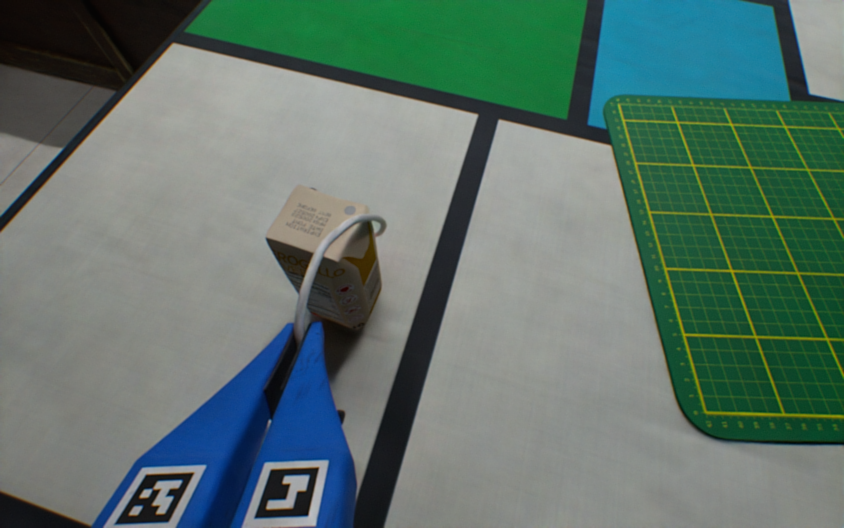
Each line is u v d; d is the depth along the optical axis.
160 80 0.381
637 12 0.454
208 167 0.336
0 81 1.382
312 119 0.364
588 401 0.259
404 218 0.319
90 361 0.261
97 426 0.244
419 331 0.277
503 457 0.243
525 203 0.329
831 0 0.476
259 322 0.276
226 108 0.367
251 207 0.319
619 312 0.288
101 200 0.318
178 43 0.406
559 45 0.423
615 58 0.416
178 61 0.394
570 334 0.279
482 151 0.353
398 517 0.227
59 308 0.277
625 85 0.397
